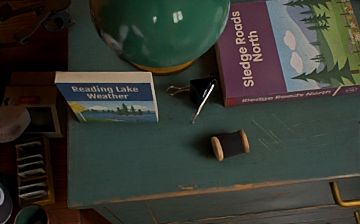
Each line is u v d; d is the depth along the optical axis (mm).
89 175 519
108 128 544
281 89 529
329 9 578
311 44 556
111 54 591
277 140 532
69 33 607
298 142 531
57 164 919
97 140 538
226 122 544
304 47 554
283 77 536
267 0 624
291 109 550
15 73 925
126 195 508
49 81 914
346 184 606
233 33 566
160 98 561
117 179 516
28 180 883
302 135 535
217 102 556
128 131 542
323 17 573
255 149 528
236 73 540
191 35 354
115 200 506
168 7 328
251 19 574
